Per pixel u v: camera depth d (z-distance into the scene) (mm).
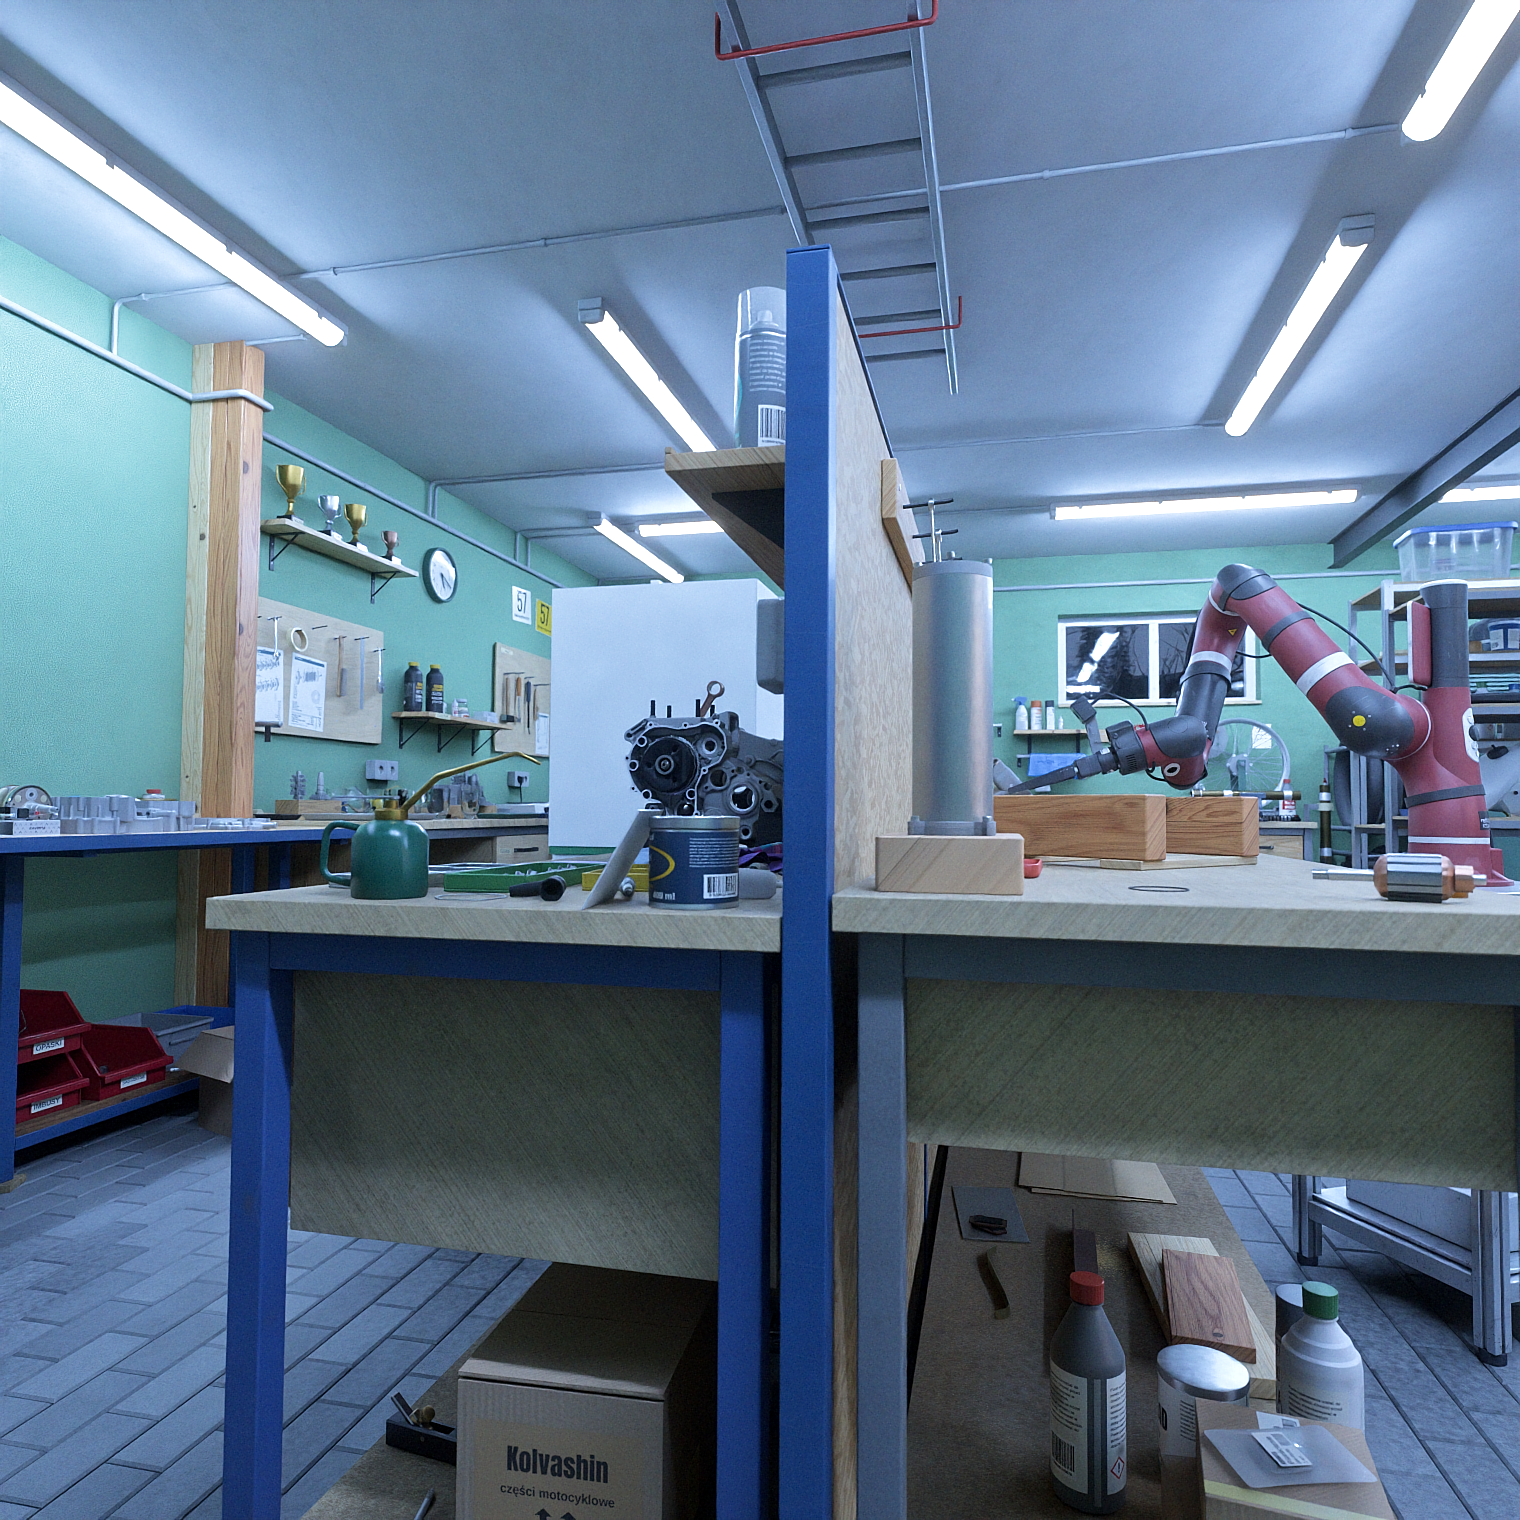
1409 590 4178
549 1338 1104
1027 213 2766
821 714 871
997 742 6538
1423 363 3672
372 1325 1844
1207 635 2253
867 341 3529
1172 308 3283
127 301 3245
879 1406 859
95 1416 1567
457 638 5337
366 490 4573
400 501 4832
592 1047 1001
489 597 5673
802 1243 857
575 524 5835
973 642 940
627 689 4014
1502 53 2172
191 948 3492
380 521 4676
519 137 2466
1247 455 4632
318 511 4251
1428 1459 1482
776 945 876
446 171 2600
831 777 887
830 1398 873
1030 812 1380
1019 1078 883
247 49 2184
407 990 1051
